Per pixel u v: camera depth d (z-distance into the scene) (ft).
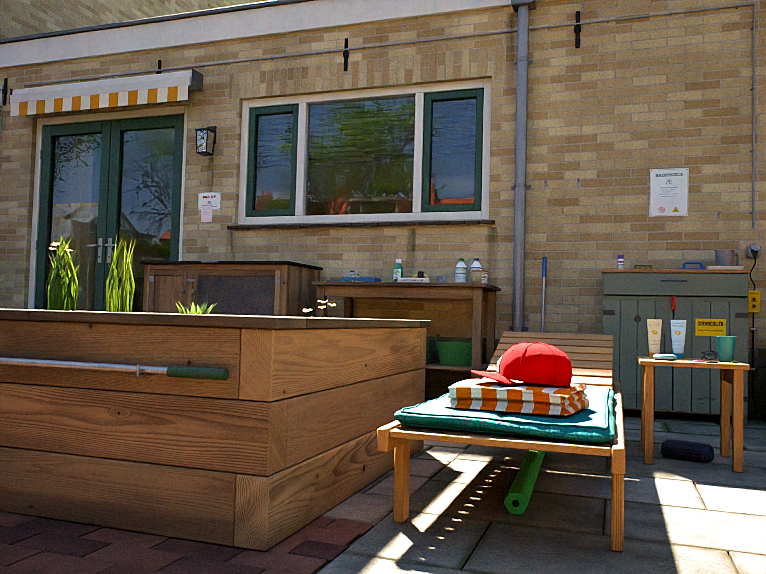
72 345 5.973
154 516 5.609
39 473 6.020
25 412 6.107
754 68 14.356
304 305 16.474
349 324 6.732
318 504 6.195
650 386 9.044
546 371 5.783
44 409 6.038
